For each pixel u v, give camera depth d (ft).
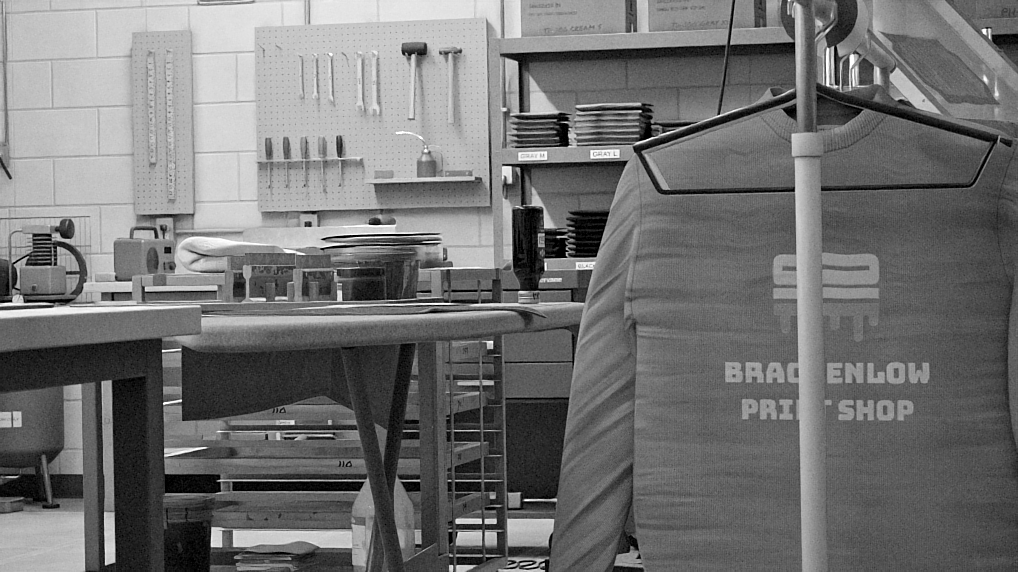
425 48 33.400
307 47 33.898
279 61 33.989
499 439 23.477
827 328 9.820
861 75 32.416
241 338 8.873
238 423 34.382
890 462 9.771
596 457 10.079
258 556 20.511
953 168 9.685
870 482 9.787
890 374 9.767
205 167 34.451
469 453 22.725
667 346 9.923
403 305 11.440
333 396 12.587
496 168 31.833
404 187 33.611
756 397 9.874
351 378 10.077
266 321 9.234
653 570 9.947
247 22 34.293
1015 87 20.955
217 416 10.721
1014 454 9.734
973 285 9.722
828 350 9.819
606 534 10.079
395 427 11.428
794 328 9.847
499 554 23.482
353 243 21.839
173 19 34.534
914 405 9.750
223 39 34.373
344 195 33.802
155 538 8.599
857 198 9.765
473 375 23.521
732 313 9.892
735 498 9.883
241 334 8.873
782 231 9.844
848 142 9.763
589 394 10.087
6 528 30.960
